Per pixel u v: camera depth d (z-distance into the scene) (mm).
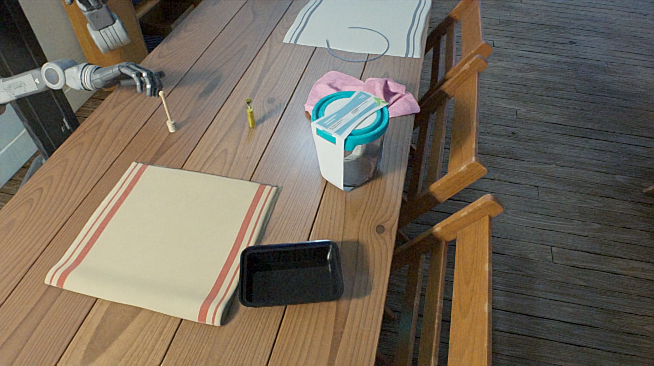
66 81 1013
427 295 874
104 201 888
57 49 2178
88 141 1031
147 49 2429
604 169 2036
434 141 1187
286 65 1254
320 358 675
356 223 858
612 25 3047
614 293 1585
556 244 1741
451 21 1628
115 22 1169
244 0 1558
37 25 2032
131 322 716
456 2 3275
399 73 1223
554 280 1628
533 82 2536
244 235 828
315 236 837
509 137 2195
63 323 713
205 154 997
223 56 1291
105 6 1126
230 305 737
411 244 977
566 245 1737
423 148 1225
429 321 822
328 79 1198
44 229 849
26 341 690
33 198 906
